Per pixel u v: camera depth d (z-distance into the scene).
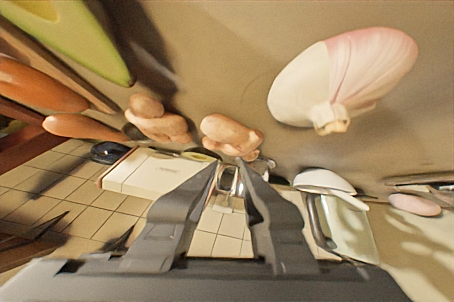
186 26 0.061
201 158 0.252
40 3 0.051
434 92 0.066
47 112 0.242
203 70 0.083
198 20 0.058
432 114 0.078
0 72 0.091
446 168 0.133
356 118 0.094
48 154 0.444
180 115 0.145
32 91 0.103
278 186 0.498
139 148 0.304
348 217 0.255
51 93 0.110
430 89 0.065
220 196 0.430
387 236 0.385
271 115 0.111
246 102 0.102
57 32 0.056
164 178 0.264
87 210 0.354
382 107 0.081
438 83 0.062
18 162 0.280
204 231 0.363
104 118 0.208
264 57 0.067
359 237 0.233
